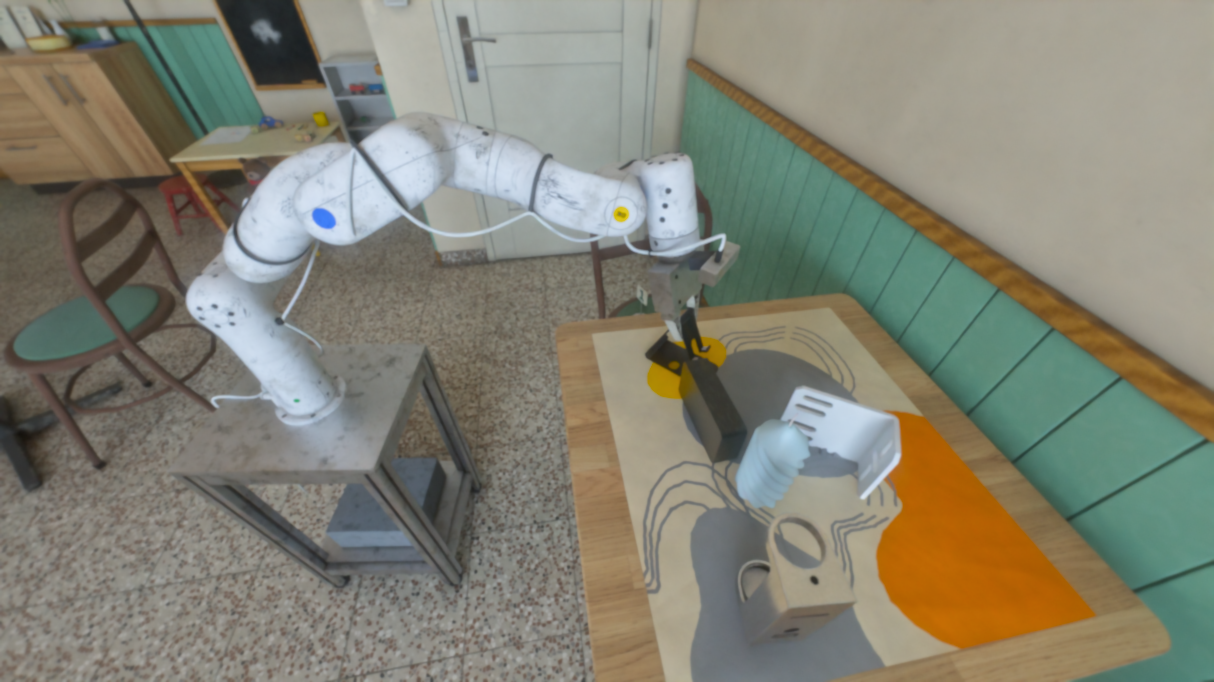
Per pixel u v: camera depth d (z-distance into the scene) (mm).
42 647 1052
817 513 586
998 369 686
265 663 1036
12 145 2691
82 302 1338
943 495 605
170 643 1063
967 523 576
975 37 674
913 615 496
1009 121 640
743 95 1375
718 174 1665
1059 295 592
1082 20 541
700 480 621
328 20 2893
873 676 455
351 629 1091
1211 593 474
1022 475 630
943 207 763
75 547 1229
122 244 2471
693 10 1723
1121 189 523
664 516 581
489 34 1665
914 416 708
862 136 932
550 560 1219
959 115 715
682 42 1794
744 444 666
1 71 2445
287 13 2821
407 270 2289
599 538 560
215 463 730
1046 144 596
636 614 497
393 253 2413
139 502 1332
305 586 1163
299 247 595
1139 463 525
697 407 662
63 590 1146
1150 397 499
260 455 742
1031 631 484
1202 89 449
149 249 1300
